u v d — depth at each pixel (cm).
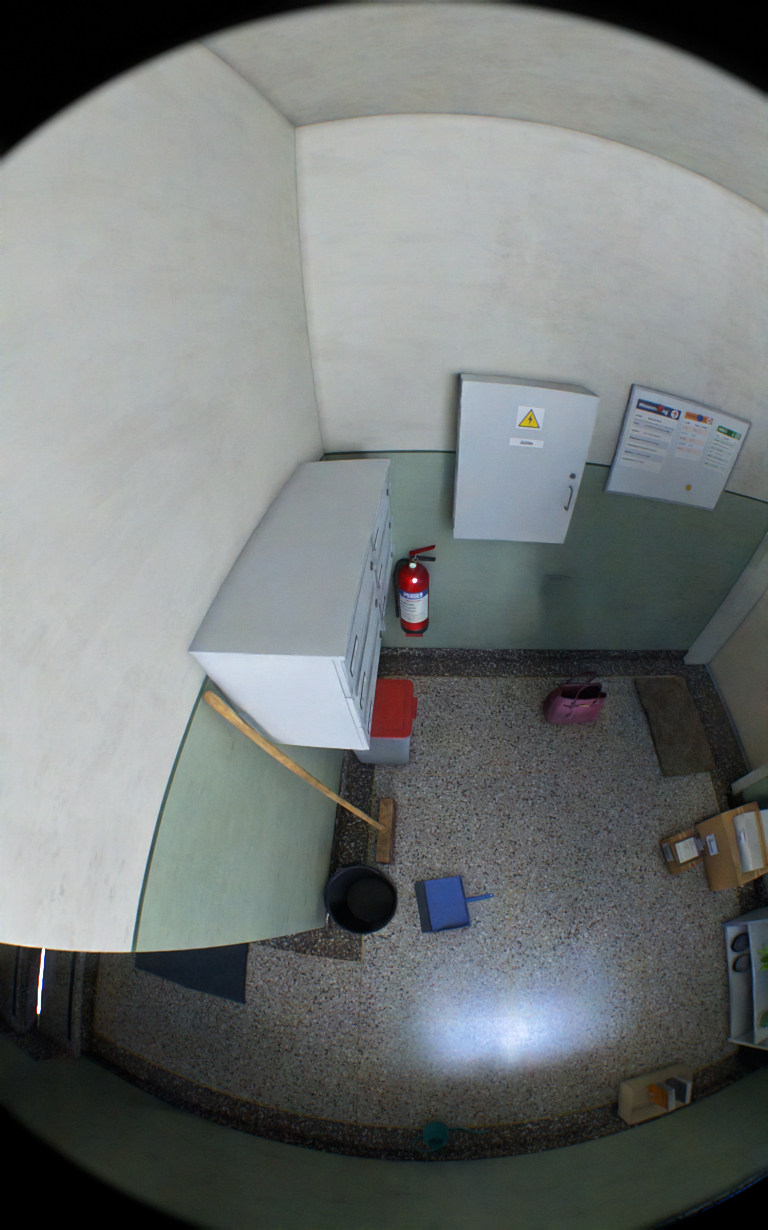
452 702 208.6
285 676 62.1
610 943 118.6
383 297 86.6
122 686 40.1
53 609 28.1
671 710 199.8
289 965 114.2
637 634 210.7
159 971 98.5
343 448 130.0
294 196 54.2
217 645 57.4
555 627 207.6
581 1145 41.8
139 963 98.3
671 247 59.7
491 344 98.6
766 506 131.3
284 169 42.8
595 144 36.0
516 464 118.3
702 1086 51.2
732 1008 76.7
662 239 58.3
